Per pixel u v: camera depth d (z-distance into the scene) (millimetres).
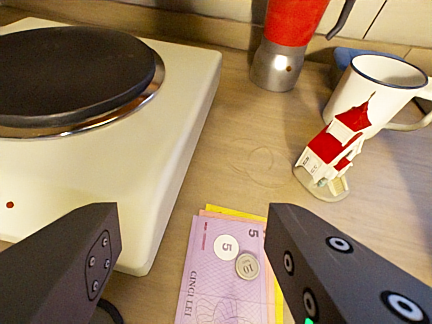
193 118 203
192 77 244
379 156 281
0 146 162
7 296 51
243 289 169
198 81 240
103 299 159
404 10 383
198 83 237
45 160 156
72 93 185
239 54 447
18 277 56
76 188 144
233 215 212
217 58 283
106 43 252
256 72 359
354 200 234
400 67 277
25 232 147
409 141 304
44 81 194
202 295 165
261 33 431
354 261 65
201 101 222
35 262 61
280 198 229
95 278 74
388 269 63
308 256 66
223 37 453
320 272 60
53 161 156
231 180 239
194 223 201
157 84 222
